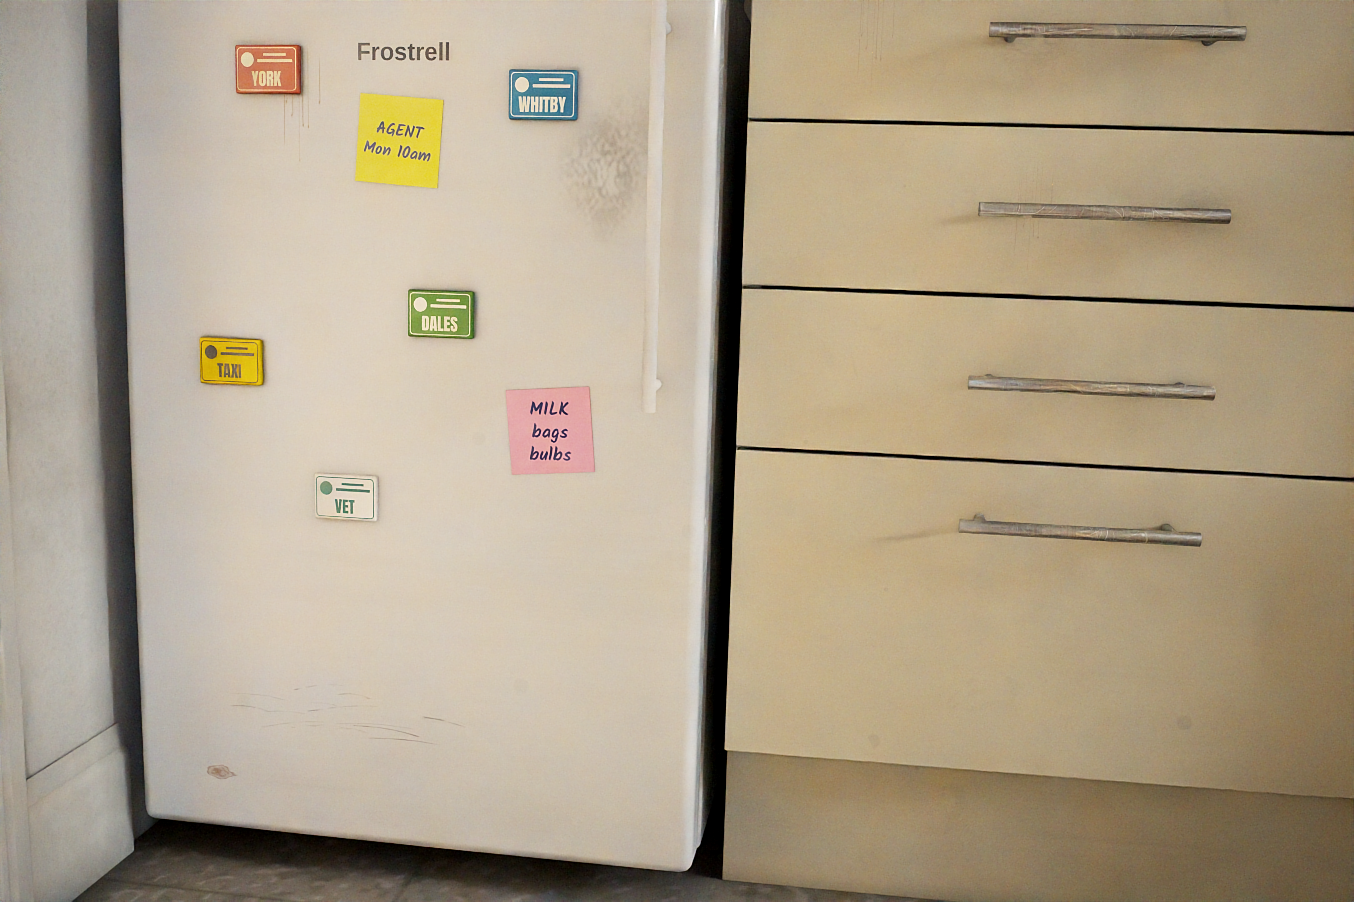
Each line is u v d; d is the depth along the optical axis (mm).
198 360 1195
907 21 1094
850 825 1251
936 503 1151
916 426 1144
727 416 1308
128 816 1284
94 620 1231
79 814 1200
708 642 1242
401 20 1121
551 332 1143
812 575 1177
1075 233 1100
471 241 1141
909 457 1155
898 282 1127
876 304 1133
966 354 1128
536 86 1105
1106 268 1100
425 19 1118
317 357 1178
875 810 1245
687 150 1102
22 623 1123
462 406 1165
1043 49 1081
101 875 1240
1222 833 1200
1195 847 1206
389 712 1220
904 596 1168
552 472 1160
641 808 1197
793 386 1154
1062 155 1092
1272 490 1108
